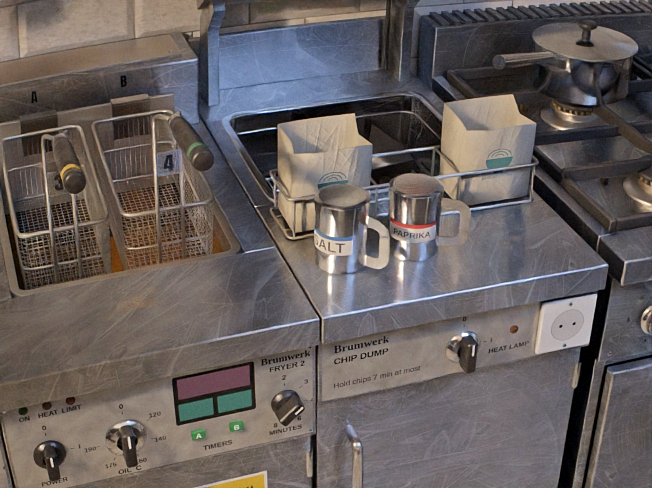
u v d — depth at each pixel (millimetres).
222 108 1842
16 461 1322
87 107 1624
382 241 1446
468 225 1515
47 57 1691
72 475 1375
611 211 1758
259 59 1899
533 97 1948
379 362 1499
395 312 1441
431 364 1542
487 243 1570
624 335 1688
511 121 1668
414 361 1525
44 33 1700
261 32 1870
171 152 1418
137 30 1782
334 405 1527
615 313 1652
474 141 1574
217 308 1390
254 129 1848
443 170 1655
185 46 1758
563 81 1896
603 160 1896
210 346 1343
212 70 1809
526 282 1510
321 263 1470
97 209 1556
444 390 1601
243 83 1913
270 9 1870
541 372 1667
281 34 1890
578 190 1690
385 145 1905
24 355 1279
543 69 1911
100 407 1337
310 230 1554
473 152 1584
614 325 1666
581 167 1728
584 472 1887
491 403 1658
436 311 1471
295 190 1496
